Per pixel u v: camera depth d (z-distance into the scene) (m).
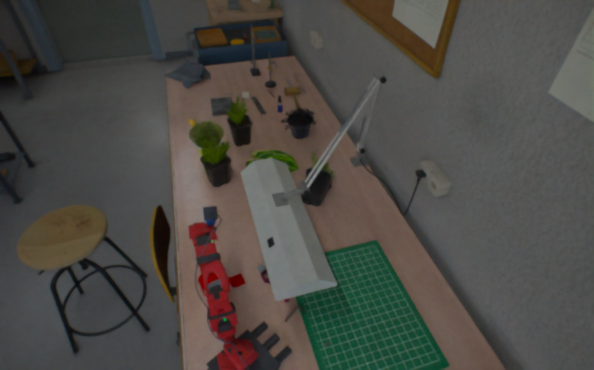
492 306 1.139
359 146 1.649
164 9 4.010
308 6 2.299
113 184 2.721
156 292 2.064
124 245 2.305
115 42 4.698
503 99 0.949
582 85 0.747
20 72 3.658
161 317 1.954
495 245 1.077
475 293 1.209
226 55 2.560
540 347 0.983
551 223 0.878
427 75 1.244
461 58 1.070
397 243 1.372
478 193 1.107
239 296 1.205
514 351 1.082
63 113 3.439
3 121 2.586
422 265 1.300
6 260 2.214
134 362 1.781
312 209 1.498
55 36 4.825
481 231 1.125
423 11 1.180
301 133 1.822
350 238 1.389
